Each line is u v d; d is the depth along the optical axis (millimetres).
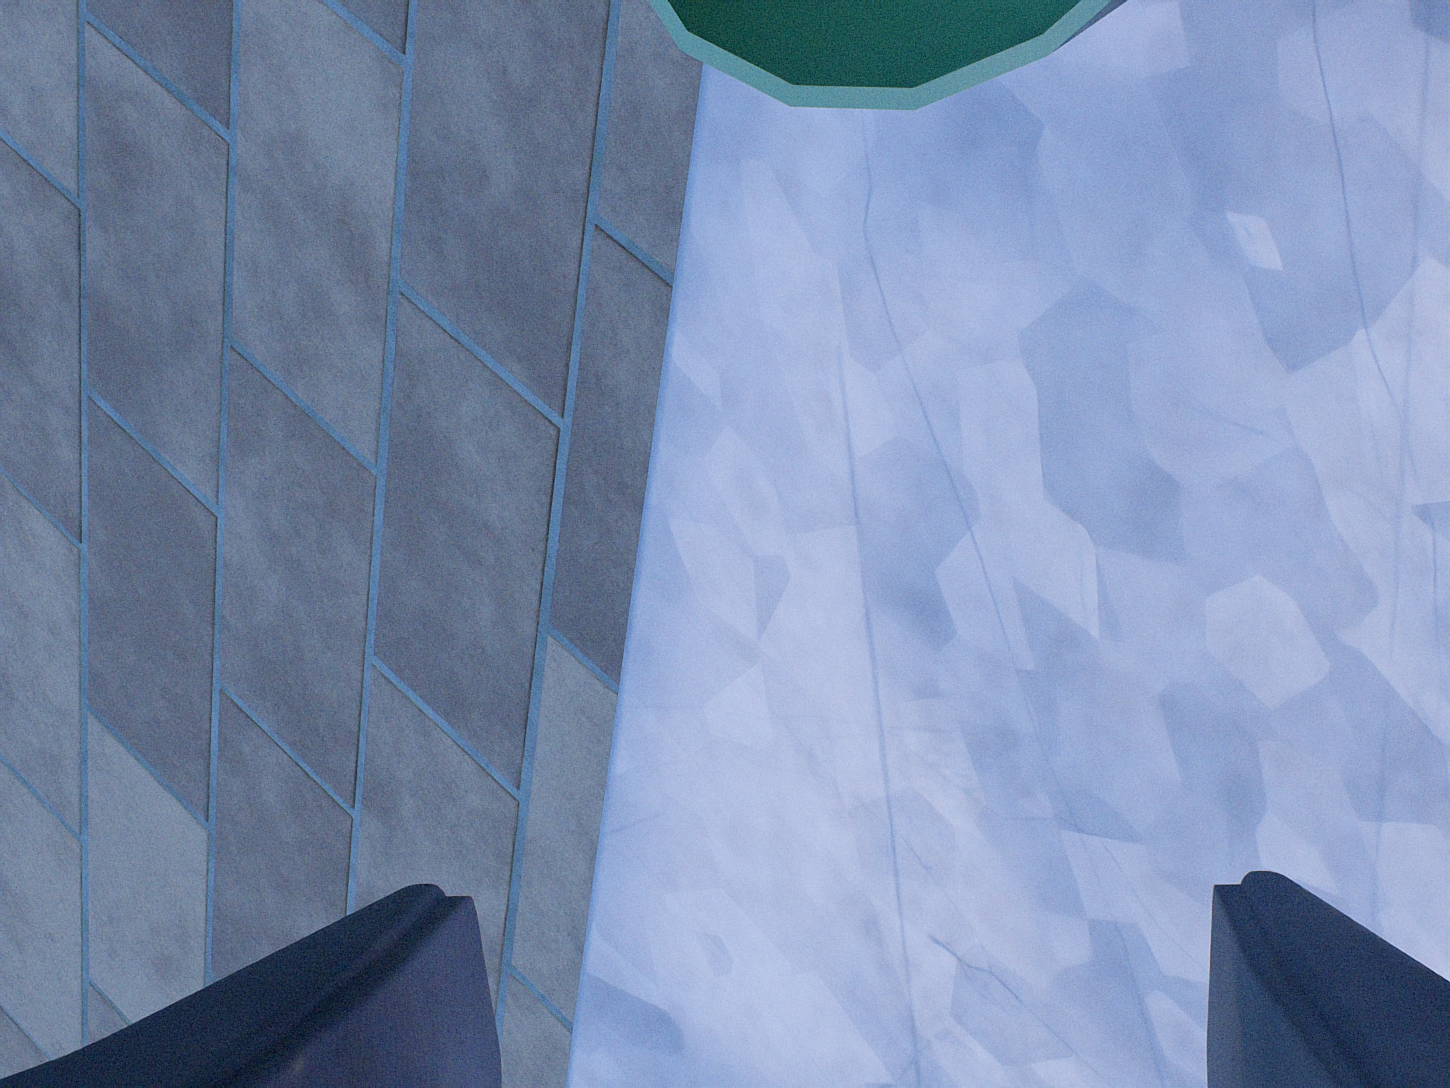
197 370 2305
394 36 1987
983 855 345
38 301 2428
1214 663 310
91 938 2793
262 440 2278
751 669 362
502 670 2176
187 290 2273
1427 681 291
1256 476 296
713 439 351
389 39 1992
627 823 391
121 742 2616
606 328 1950
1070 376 308
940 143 309
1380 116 271
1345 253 279
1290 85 276
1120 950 336
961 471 324
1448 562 284
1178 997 332
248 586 2370
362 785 2370
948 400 322
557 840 2209
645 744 382
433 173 2014
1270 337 289
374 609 2265
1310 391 288
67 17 2246
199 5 2126
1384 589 291
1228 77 281
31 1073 109
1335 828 307
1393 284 277
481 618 2170
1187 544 306
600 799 2152
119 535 2480
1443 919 301
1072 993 344
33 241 2398
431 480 2148
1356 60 270
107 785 2658
